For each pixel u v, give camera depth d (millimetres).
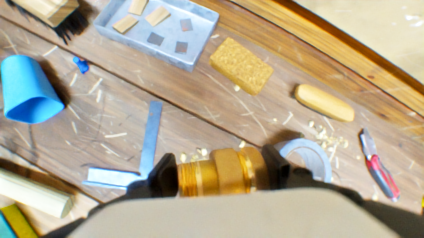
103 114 284
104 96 291
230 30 359
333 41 269
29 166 249
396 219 56
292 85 348
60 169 256
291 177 83
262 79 309
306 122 335
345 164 328
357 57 271
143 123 291
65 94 281
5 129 255
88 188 257
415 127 341
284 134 322
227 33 352
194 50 329
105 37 314
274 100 334
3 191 212
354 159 334
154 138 284
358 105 364
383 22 193
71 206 239
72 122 274
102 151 272
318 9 220
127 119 288
